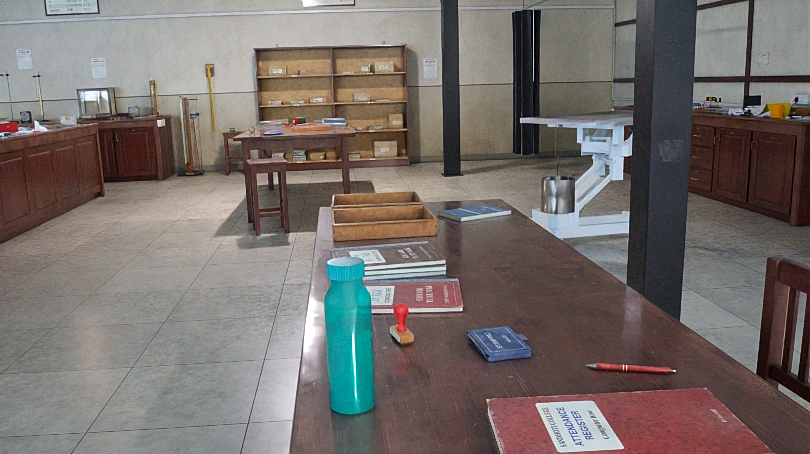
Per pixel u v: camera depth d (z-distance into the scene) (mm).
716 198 6637
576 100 10560
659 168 3045
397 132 10375
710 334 3190
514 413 923
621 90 10297
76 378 2905
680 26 2920
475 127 10492
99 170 8022
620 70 10290
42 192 6427
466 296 1515
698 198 6775
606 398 957
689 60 2955
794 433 882
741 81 7137
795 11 6222
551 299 1475
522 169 9376
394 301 1455
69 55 9680
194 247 5310
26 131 6367
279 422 2484
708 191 6699
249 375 2902
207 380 2861
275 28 9895
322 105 10180
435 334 1291
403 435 921
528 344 1227
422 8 10027
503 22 10201
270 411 2571
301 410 1001
